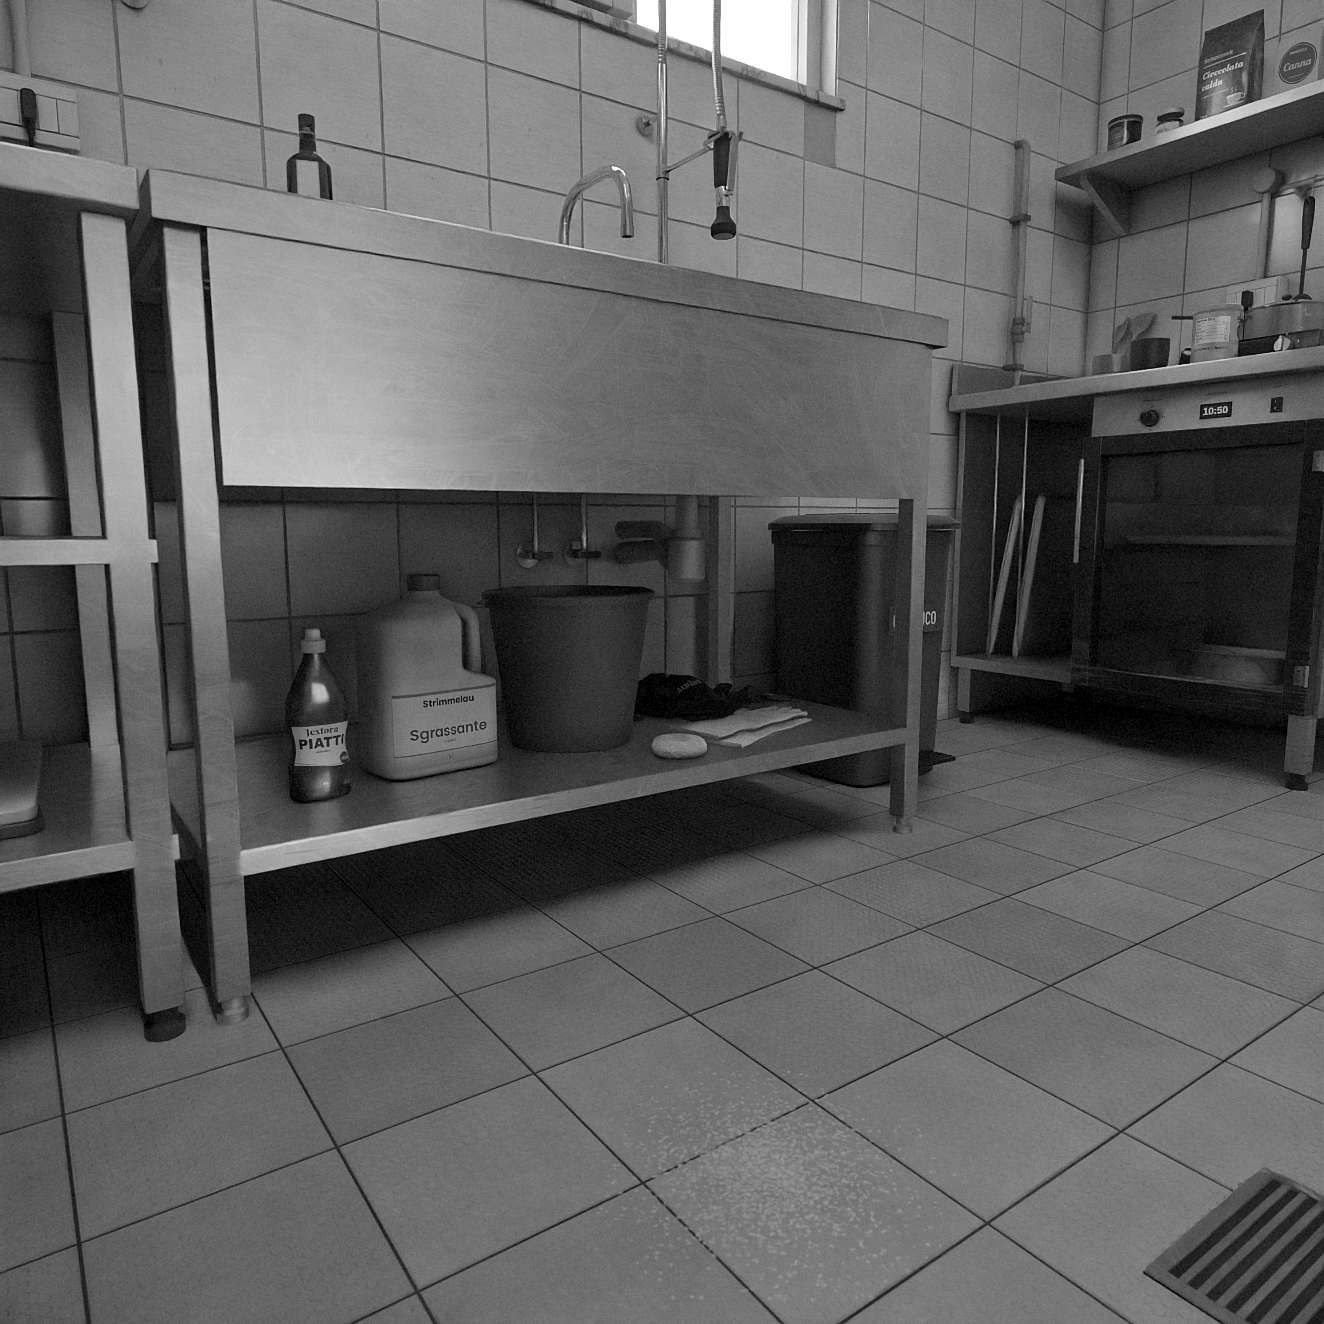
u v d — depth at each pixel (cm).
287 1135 87.0
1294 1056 99.4
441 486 111.8
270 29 152.2
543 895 143.4
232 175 151.4
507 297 114.0
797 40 225.0
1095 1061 98.6
